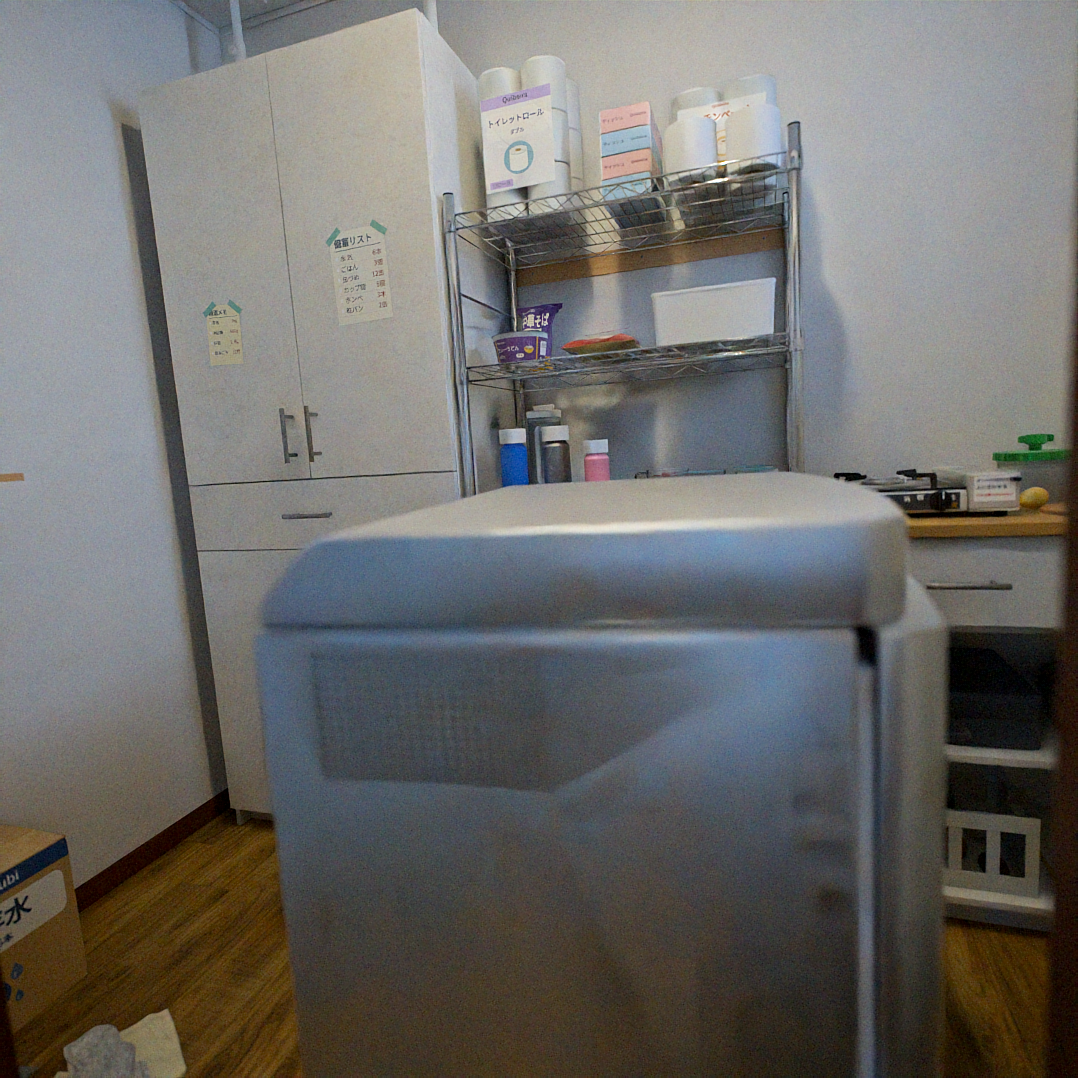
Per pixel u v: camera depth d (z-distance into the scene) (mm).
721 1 1690
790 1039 612
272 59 1599
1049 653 1649
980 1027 1185
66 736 1637
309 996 727
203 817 2016
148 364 1874
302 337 1681
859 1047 616
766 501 725
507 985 670
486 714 634
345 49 1538
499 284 1903
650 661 592
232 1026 1289
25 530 1556
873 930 598
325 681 668
